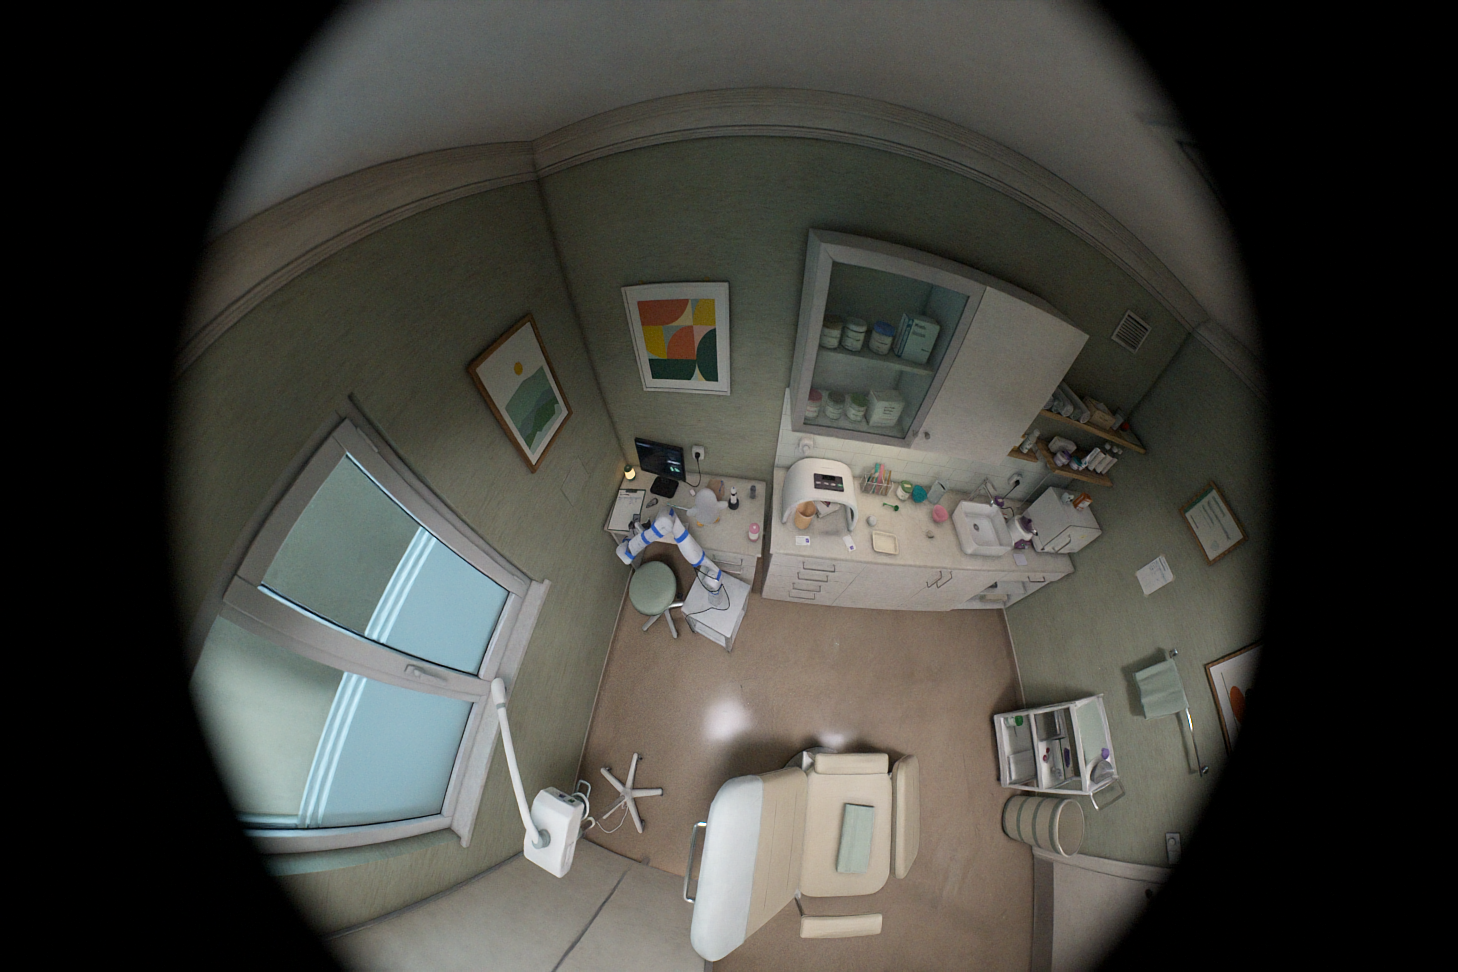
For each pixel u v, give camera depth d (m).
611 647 1.954
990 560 1.316
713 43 0.293
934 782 1.260
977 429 0.942
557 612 1.313
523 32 0.154
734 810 0.679
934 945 0.601
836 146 0.635
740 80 0.465
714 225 0.904
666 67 0.372
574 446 1.400
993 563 1.302
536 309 0.977
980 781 1.169
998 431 0.914
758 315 1.146
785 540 1.505
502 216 0.688
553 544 1.277
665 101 0.560
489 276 0.714
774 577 1.767
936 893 0.814
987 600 1.831
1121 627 0.727
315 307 0.233
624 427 1.802
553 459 1.238
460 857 0.486
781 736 1.603
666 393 1.547
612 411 1.713
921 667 1.750
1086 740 0.648
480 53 0.152
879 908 0.853
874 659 1.842
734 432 1.677
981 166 0.505
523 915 0.467
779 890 0.670
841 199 0.754
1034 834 0.681
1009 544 1.260
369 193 0.252
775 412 1.516
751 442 1.712
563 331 1.178
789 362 1.284
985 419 0.898
